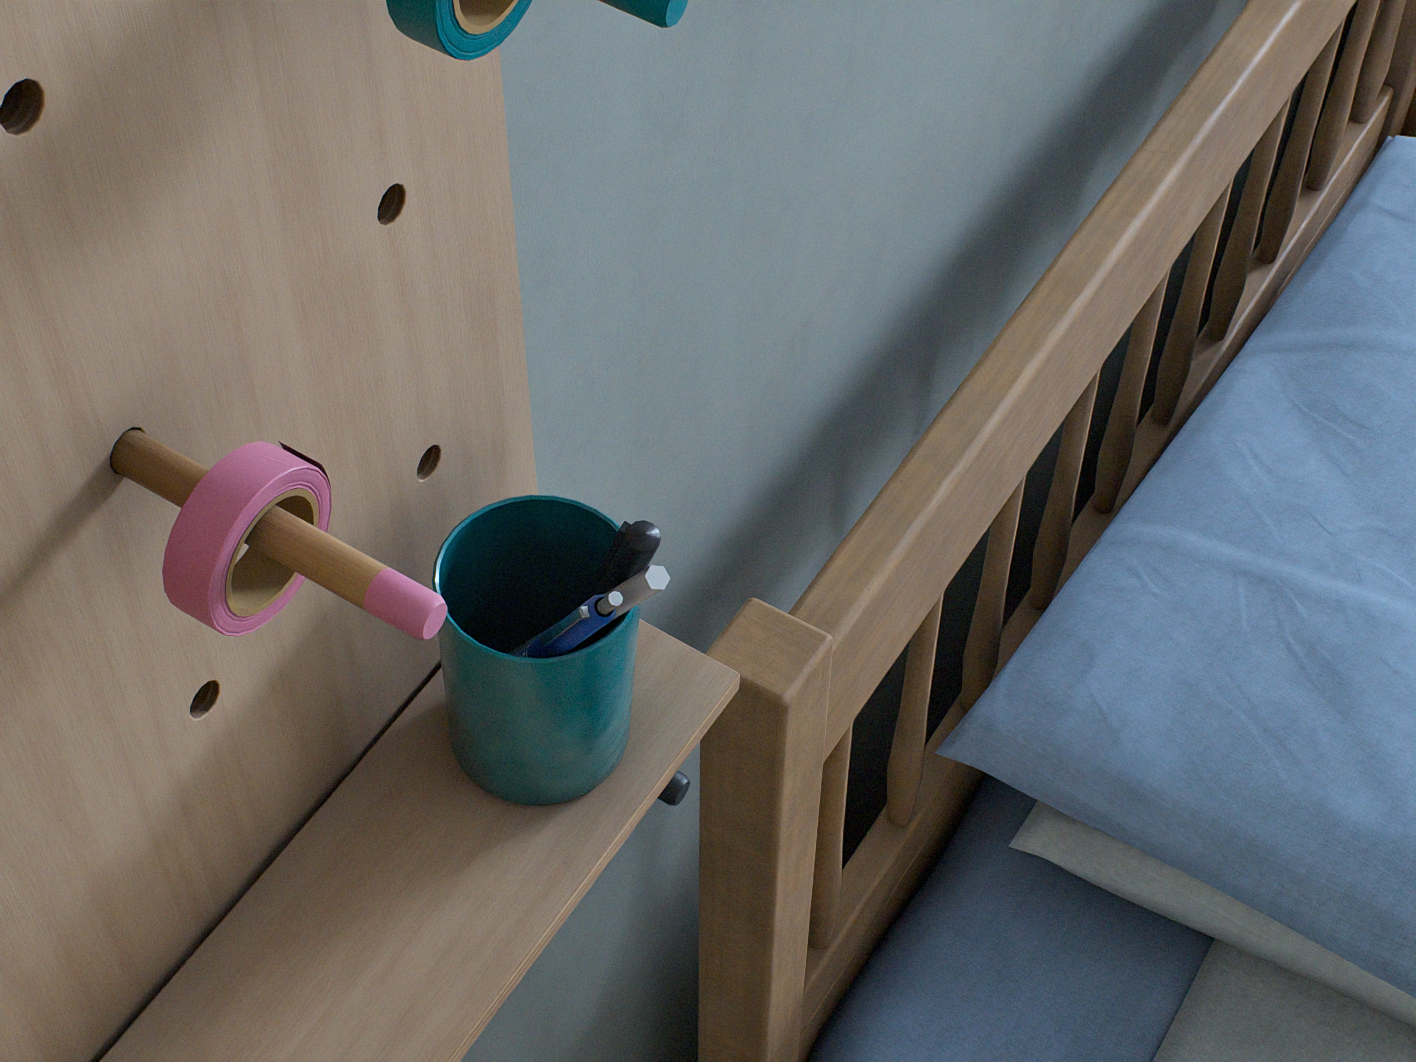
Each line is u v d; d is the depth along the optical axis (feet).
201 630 1.978
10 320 1.564
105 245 1.623
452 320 2.148
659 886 4.025
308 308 1.907
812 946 4.120
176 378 1.776
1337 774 3.819
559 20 2.323
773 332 3.310
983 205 4.007
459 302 2.145
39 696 1.796
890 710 5.082
